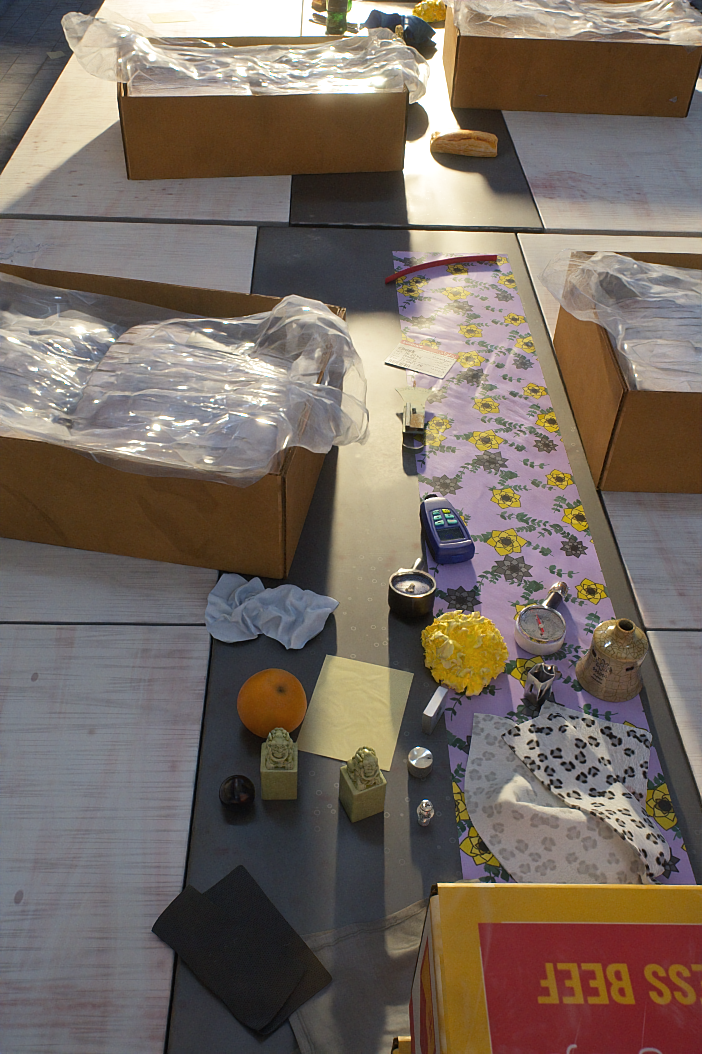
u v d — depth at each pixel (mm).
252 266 1742
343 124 1989
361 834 918
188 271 1718
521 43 2271
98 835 907
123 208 1895
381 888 879
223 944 832
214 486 1076
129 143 1941
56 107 2276
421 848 909
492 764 976
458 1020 473
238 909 858
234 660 1068
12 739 982
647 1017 478
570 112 2377
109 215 1870
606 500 1295
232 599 1126
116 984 808
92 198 1922
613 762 980
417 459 1344
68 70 2468
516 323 1627
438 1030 479
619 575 1190
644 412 1218
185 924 837
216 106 1921
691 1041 470
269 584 1156
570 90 2341
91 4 5867
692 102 2467
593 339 1336
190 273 1713
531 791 945
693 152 2219
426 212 1934
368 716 1018
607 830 897
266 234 1836
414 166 2103
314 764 973
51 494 1128
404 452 1356
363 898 871
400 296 1679
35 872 878
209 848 901
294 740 993
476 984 486
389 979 816
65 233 1807
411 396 1437
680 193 2048
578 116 2365
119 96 1915
